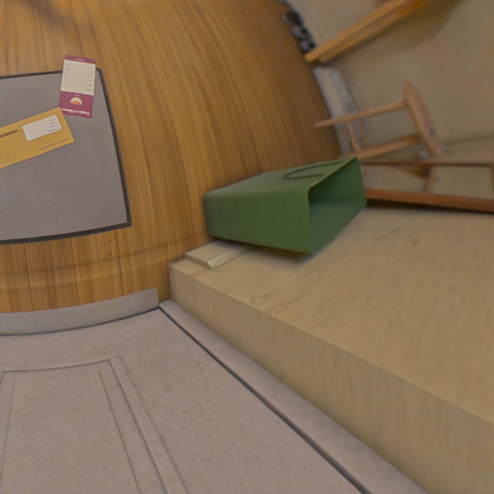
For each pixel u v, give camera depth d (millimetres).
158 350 292
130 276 496
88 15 745
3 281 490
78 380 253
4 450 117
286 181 338
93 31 722
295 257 267
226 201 454
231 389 140
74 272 501
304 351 100
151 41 719
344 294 116
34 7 751
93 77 658
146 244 522
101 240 527
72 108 626
